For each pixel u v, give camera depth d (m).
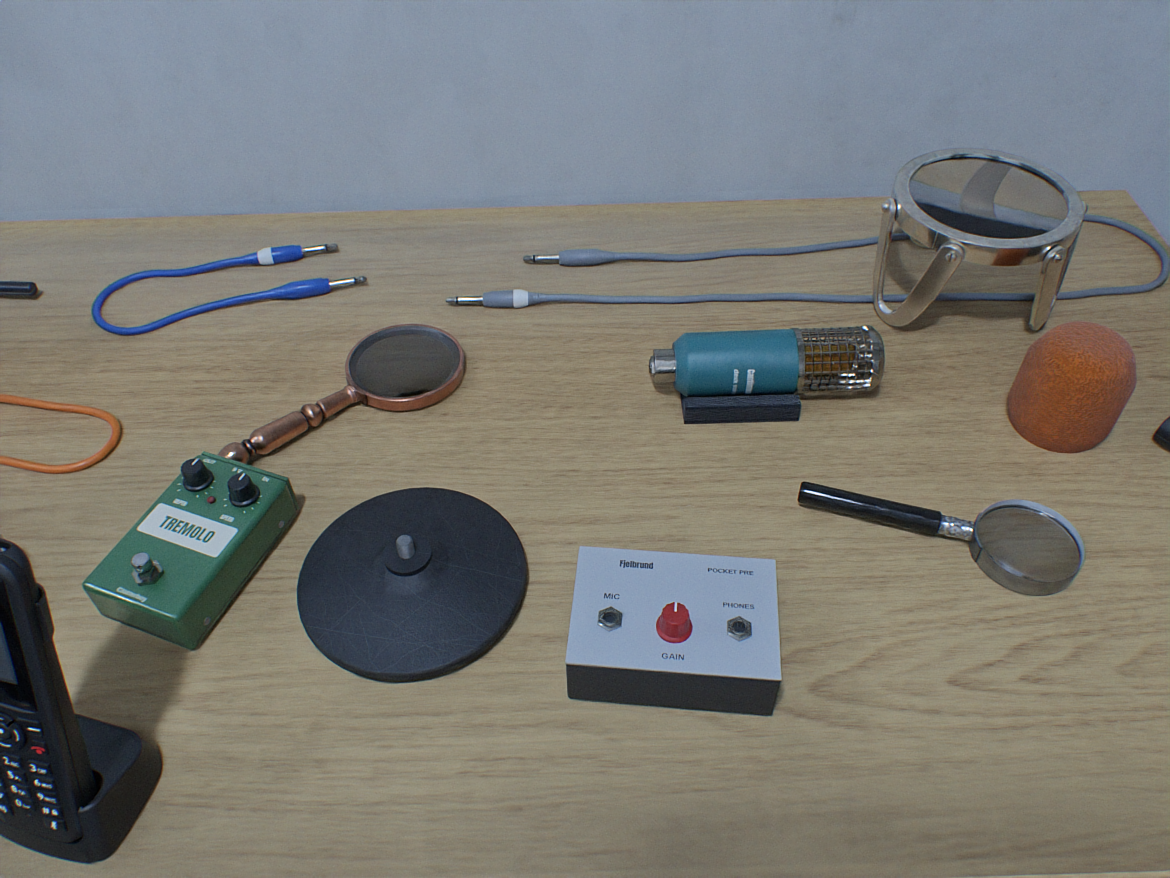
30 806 0.448
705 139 0.824
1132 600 0.557
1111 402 0.598
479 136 0.817
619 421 0.665
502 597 0.550
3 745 0.430
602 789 0.486
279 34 0.750
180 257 0.807
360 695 0.525
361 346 0.710
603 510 0.611
